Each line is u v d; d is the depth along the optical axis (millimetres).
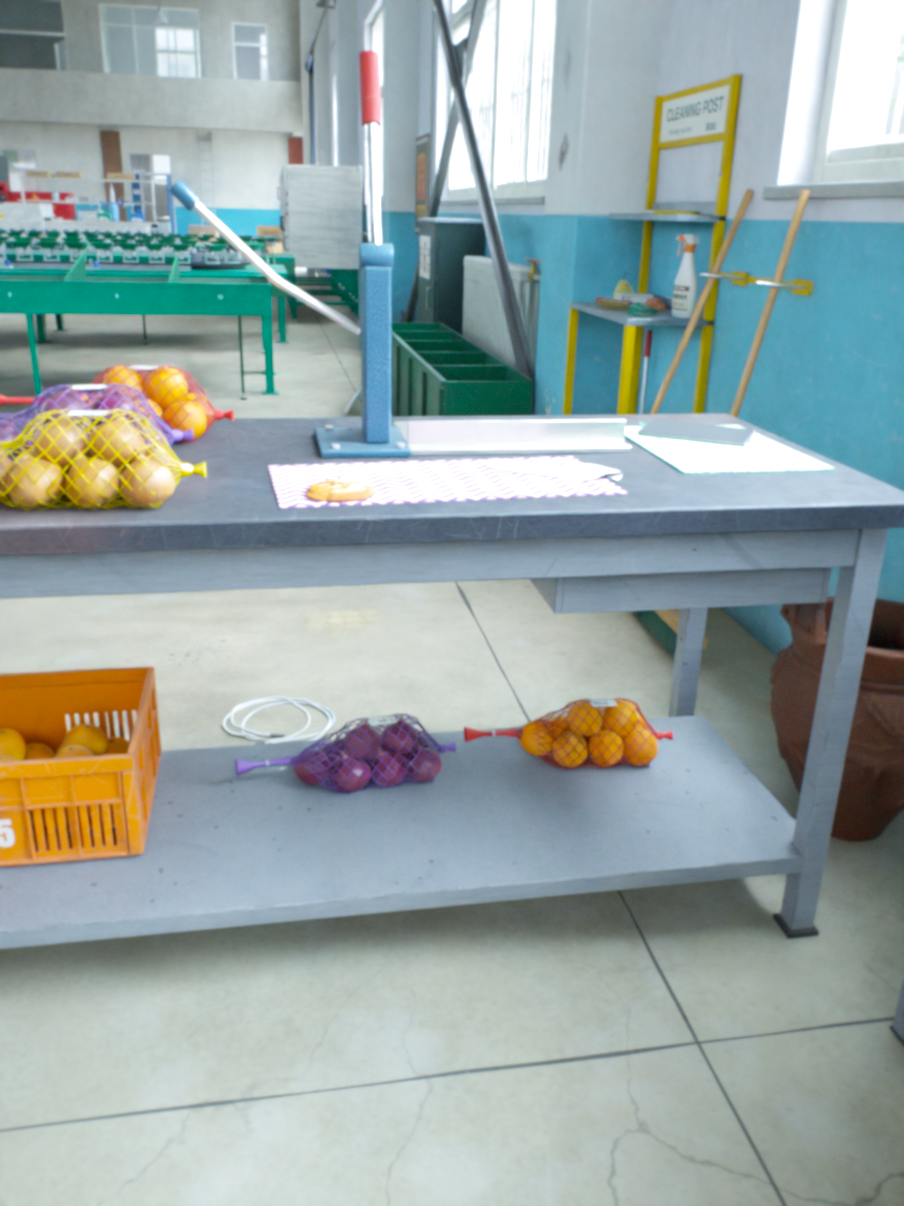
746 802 1900
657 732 2047
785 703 2014
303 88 24804
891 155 2507
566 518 1391
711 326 3273
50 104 27883
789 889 1795
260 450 1691
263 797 1874
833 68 2718
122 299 5699
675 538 1481
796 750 2012
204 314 5806
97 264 6457
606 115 3662
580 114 3664
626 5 3544
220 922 1577
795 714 1988
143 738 1800
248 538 1321
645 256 3781
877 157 2564
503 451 1705
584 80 3612
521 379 4539
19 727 1922
